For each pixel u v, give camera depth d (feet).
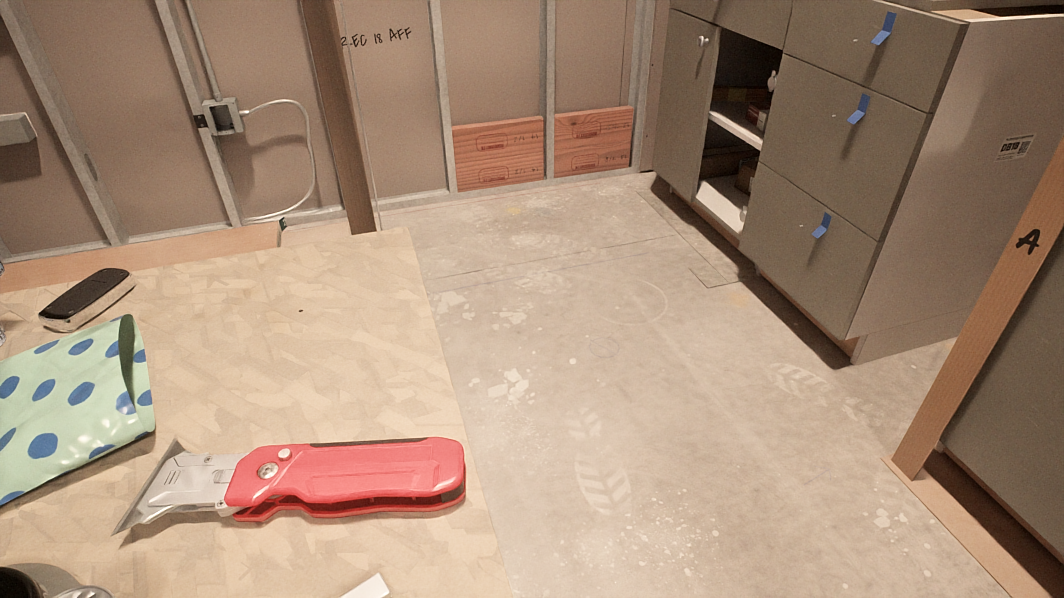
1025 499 3.420
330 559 0.925
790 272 5.247
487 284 6.162
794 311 5.758
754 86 6.662
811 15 4.431
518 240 6.879
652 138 8.058
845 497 4.050
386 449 1.018
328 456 1.006
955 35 3.390
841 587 3.536
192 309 1.455
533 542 3.806
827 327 4.918
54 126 5.817
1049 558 3.635
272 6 6.102
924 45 3.593
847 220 4.508
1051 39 3.633
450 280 6.226
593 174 8.148
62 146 6.199
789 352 5.274
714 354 5.262
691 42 6.133
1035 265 3.051
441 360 1.301
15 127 5.802
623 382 4.986
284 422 1.156
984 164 4.123
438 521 0.980
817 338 5.427
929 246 4.471
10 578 0.818
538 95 7.576
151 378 1.257
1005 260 3.203
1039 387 3.231
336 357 1.310
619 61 7.655
